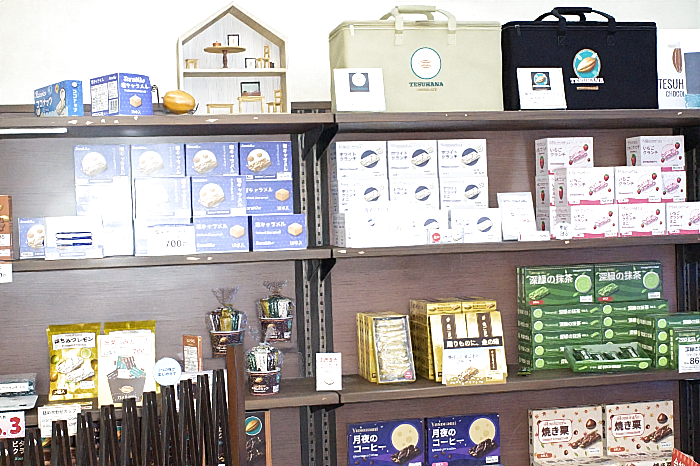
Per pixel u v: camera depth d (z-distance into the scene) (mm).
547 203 3160
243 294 3086
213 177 2830
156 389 2919
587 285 3187
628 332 3175
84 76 3003
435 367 2930
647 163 3209
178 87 2790
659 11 3371
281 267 3108
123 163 2883
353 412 3160
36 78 2975
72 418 2659
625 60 2986
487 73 2901
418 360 3097
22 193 2953
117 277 3010
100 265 2713
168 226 2796
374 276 3168
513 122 2923
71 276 2984
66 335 2921
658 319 3065
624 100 2985
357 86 2767
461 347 2900
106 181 2875
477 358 2903
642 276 3224
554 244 2973
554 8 3020
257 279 3094
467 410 3235
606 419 3266
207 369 3067
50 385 2864
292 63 3127
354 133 3148
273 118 2709
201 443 2336
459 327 2970
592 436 3256
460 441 3168
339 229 2979
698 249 3294
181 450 2247
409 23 2852
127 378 2708
